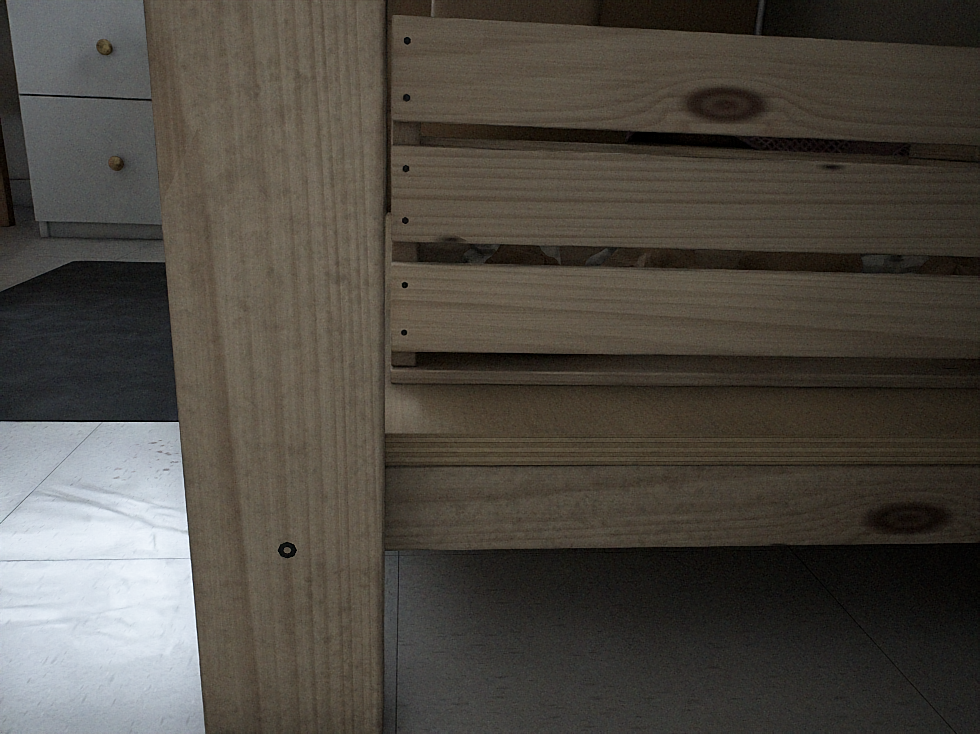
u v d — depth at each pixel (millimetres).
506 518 407
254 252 315
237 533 353
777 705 438
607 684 448
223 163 304
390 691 436
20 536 576
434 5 763
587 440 397
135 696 424
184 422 335
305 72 296
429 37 397
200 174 304
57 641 465
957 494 428
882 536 432
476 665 459
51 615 488
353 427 343
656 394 459
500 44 401
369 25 293
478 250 632
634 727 417
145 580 529
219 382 331
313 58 295
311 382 334
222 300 320
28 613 489
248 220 311
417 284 436
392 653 467
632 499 410
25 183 2405
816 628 508
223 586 361
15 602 499
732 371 479
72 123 1799
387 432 386
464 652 470
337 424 341
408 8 1231
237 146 302
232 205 309
